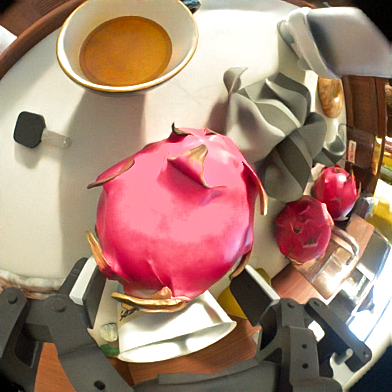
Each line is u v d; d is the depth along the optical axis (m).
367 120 0.170
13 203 0.089
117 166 0.074
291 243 0.172
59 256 0.126
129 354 0.111
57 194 0.106
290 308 0.050
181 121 0.119
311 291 0.257
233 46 0.101
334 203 0.180
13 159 0.078
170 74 0.056
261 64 0.116
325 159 0.135
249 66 0.114
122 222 0.059
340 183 0.170
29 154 0.084
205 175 0.057
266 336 0.051
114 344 0.183
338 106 0.152
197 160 0.052
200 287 0.065
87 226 0.126
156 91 0.103
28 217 0.100
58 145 0.090
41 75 0.063
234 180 0.064
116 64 0.065
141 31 0.059
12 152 0.076
